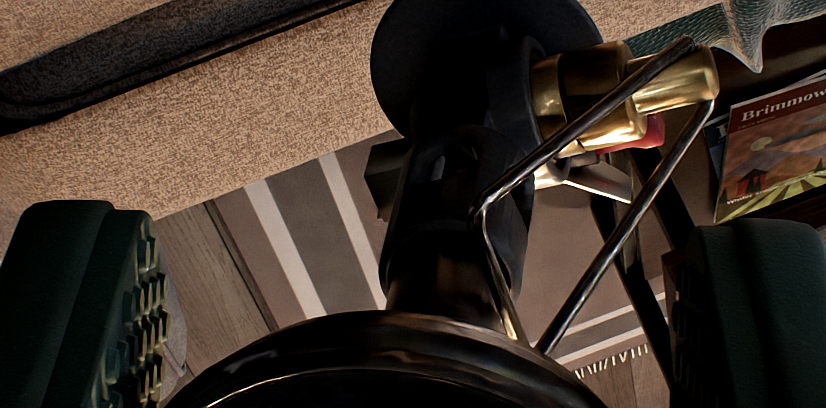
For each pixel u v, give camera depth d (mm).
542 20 227
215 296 2633
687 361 170
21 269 163
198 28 821
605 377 3277
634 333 3155
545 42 228
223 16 821
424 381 159
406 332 155
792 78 2356
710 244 169
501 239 196
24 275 162
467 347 154
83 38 821
